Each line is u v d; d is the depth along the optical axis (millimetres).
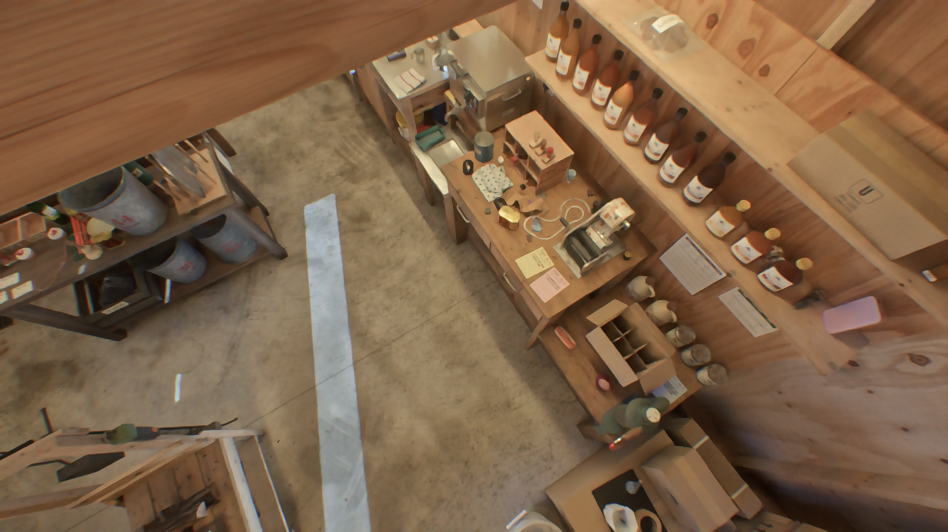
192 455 1827
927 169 768
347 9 206
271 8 186
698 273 1550
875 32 848
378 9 215
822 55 871
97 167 203
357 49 227
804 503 1863
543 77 1532
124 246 1968
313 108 3294
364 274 2667
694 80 1023
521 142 1716
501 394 2338
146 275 2412
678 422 1869
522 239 1755
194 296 2617
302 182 2985
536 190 1806
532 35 1756
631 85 1264
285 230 2815
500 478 2158
